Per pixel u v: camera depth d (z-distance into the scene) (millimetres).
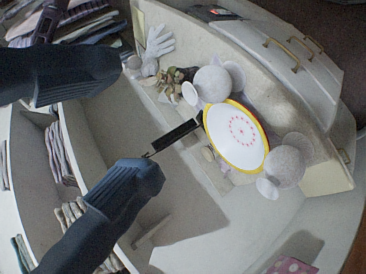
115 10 534
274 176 194
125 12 856
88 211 57
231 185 578
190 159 624
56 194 467
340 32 341
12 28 249
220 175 592
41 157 482
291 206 563
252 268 418
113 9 558
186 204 547
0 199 384
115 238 53
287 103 211
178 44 385
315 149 194
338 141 371
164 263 438
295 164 174
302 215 488
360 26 224
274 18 565
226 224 523
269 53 274
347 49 358
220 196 570
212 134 429
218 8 607
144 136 647
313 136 189
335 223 283
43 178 431
